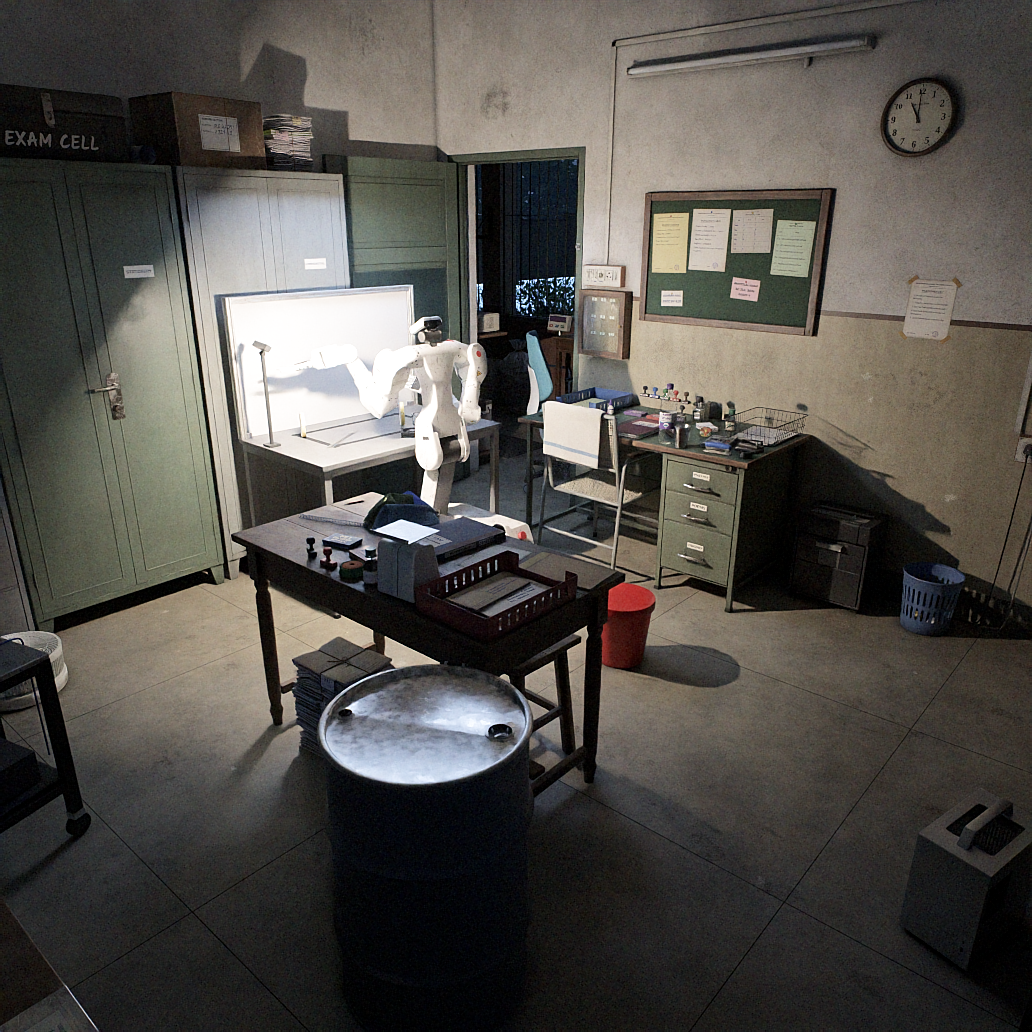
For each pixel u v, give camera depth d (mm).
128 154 3487
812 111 3733
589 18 4330
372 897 1737
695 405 4412
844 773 2807
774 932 2180
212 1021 1933
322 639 3686
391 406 3866
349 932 1844
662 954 2114
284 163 4068
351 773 1634
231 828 2544
